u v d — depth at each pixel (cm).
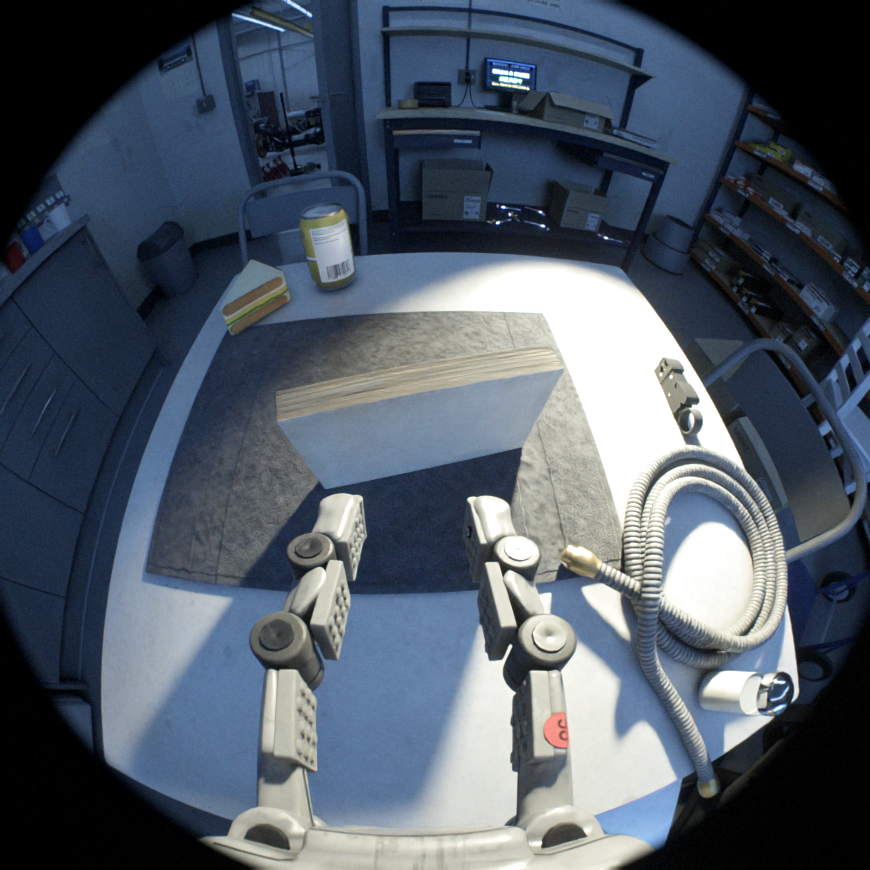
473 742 16.2
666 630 18.8
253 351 34.8
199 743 13.9
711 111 113.7
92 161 78.4
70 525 69.0
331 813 12.4
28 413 53.6
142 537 22.6
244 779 13.0
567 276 45.8
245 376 32.7
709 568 22.3
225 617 20.0
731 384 50.1
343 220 34.1
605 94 128.0
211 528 23.5
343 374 32.8
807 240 98.9
